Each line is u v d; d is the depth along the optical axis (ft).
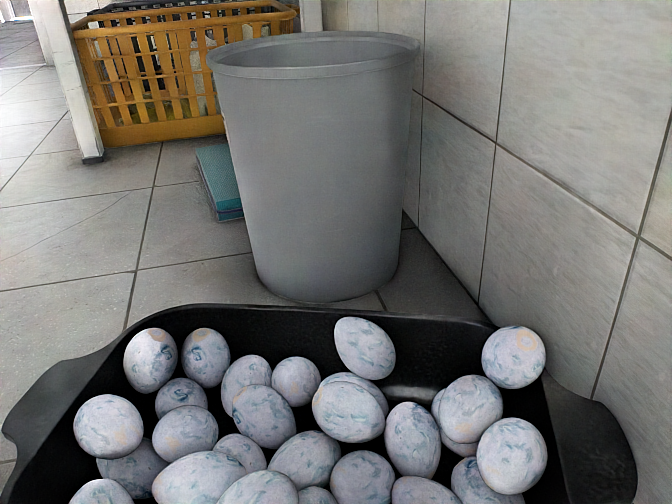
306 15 3.471
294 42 2.181
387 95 1.696
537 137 1.435
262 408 1.364
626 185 1.129
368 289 2.092
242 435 1.348
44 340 1.951
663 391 1.110
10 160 3.805
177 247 2.527
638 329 1.160
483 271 1.909
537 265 1.540
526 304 1.638
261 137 1.722
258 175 1.826
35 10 6.958
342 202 1.822
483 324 1.468
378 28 2.663
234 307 1.597
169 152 3.753
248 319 1.608
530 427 1.132
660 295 1.079
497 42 1.558
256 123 1.702
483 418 1.192
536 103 1.413
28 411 1.262
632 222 1.128
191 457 1.142
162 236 2.634
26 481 1.118
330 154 1.713
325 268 1.971
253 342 1.644
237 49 2.054
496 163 1.687
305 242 1.909
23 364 1.838
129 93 4.742
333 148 1.704
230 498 1.023
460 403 1.207
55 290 2.248
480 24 1.640
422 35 2.115
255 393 1.385
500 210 1.711
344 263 1.970
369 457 1.218
